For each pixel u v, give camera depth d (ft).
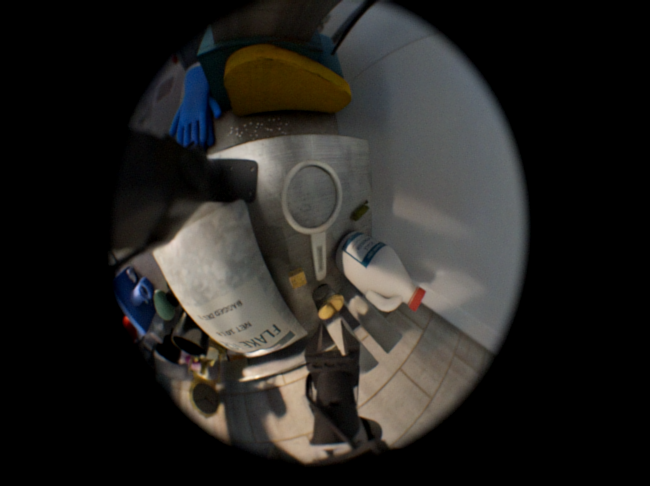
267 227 0.709
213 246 0.393
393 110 0.953
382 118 1.152
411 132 0.897
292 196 0.737
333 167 0.818
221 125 0.639
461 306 0.577
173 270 0.274
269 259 0.767
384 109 1.053
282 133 0.951
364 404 0.423
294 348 1.027
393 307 0.542
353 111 1.518
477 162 0.313
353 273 0.820
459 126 0.349
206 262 0.371
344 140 0.796
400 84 0.659
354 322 1.238
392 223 1.628
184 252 0.320
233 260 0.442
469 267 0.547
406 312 1.283
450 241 0.800
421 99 0.568
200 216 0.474
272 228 0.726
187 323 0.342
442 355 0.446
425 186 0.992
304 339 1.132
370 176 1.021
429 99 0.488
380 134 1.304
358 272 0.774
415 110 0.709
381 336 0.667
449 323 0.719
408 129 0.913
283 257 0.815
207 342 0.408
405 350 0.815
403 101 0.770
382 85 0.860
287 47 0.246
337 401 0.185
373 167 1.654
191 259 0.336
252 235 0.531
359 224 1.102
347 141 0.810
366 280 0.709
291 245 0.823
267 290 0.576
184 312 0.389
